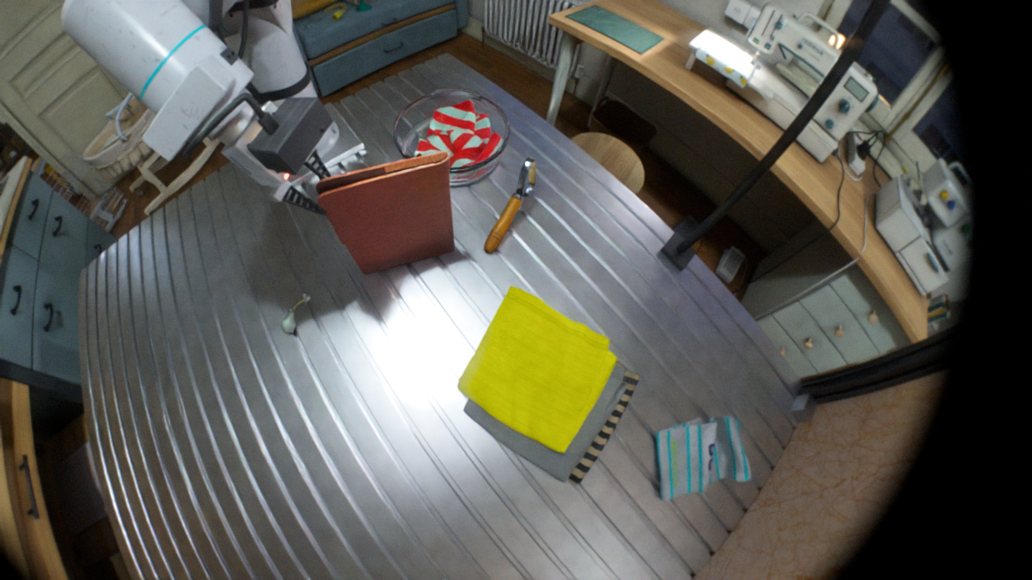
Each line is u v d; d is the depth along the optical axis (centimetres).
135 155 131.5
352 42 183.3
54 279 70.9
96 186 168.1
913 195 31.8
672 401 39.6
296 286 56.2
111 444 38.5
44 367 50.6
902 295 29.9
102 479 34.1
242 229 64.0
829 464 18.3
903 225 31.5
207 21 27.1
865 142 47.8
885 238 37.7
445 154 38.9
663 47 83.1
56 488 43.2
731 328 43.7
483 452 39.9
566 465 35.4
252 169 31.7
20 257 57.6
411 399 44.9
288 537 33.2
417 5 187.7
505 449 40.7
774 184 101.5
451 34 221.4
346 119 79.5
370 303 54.9
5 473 18.3
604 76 139.9
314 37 164.6
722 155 121.2
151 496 34.2
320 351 49.6
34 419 51.1
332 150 71.5
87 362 47.7
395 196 40.7
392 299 53.8
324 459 40.3
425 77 86.7
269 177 31.4
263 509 35.5
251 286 58.0
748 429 33.7
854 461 14.4
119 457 37.3
